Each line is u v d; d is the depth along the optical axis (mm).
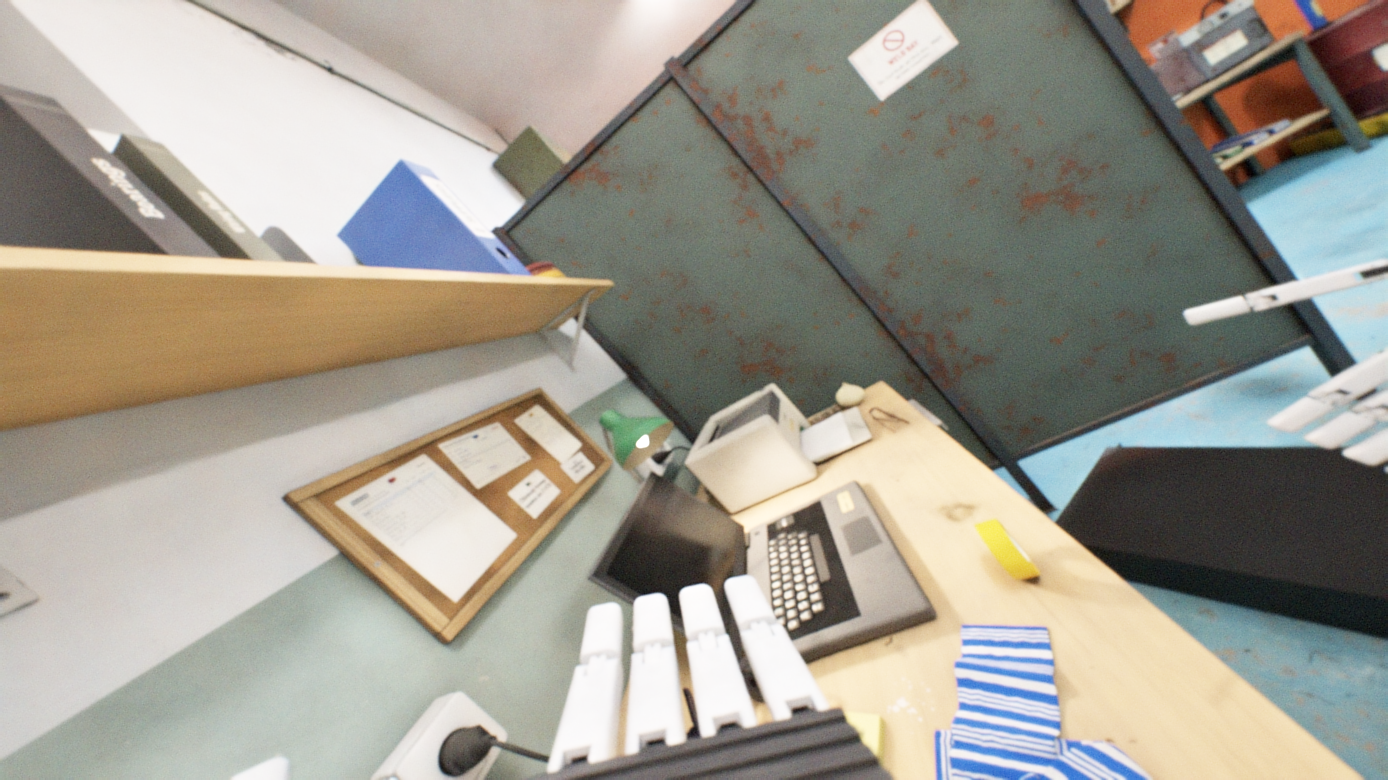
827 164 1162
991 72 1029
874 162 1138
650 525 665
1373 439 283
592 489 919
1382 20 2022
